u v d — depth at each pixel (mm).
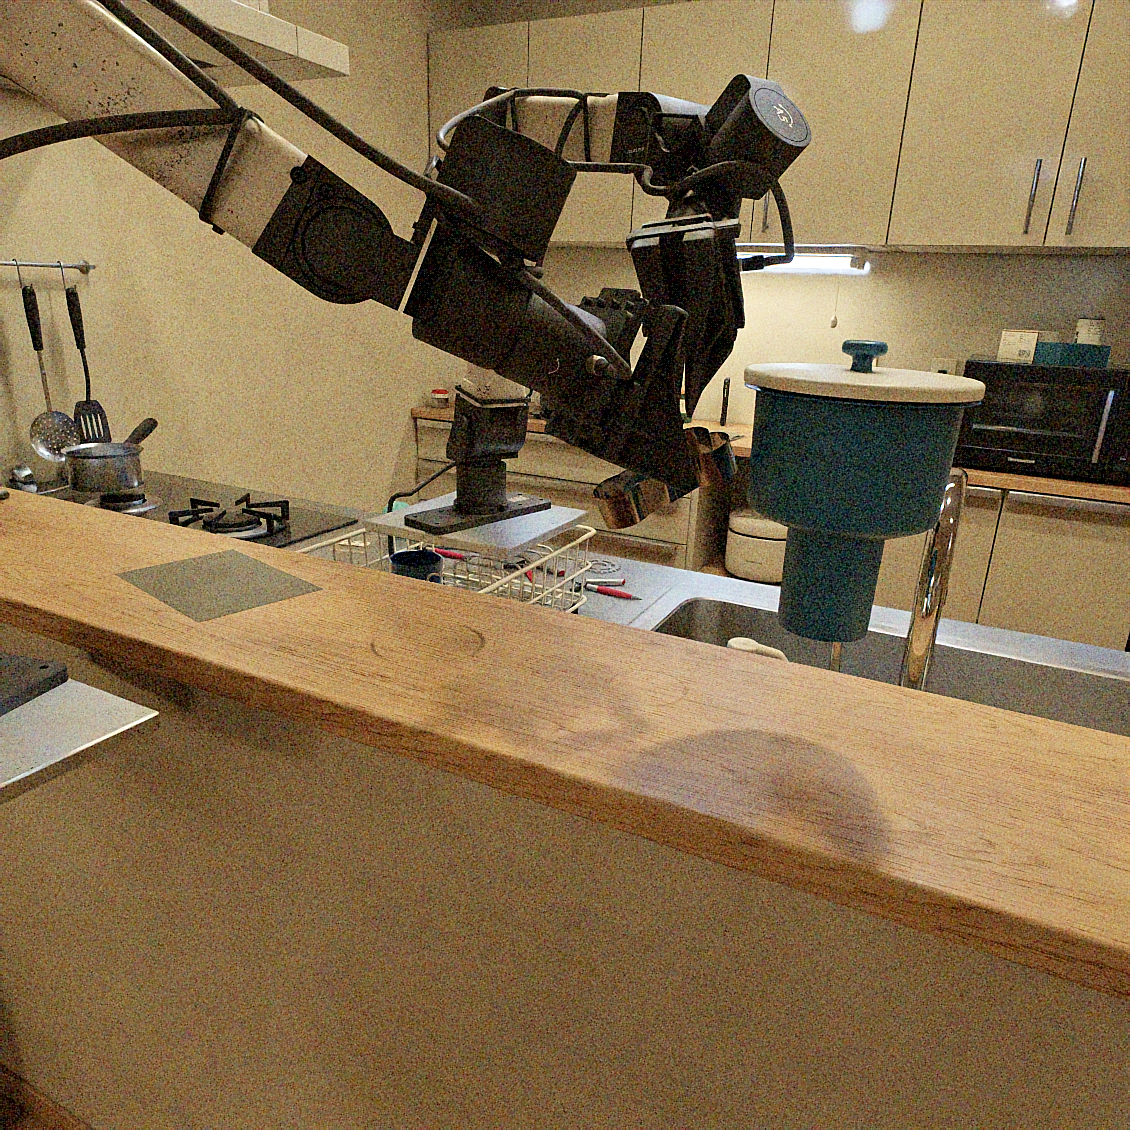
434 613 765
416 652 682
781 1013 618
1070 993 514
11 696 539
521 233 451
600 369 477
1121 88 1909
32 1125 1310
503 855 704
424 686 625
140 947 1032
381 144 2549
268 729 802
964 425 2172
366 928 816
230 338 2177
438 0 2665
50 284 1737
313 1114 954
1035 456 2118
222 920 930
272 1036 949
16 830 1099
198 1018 1015
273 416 2356
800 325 2664
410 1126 873
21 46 387
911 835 472
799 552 515
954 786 522
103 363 1871
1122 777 539
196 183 416
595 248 2904
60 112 404
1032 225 2056
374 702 598
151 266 1942
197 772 875
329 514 1619
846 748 561
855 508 462
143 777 925
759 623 1241
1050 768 547
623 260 2871
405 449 2925
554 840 673
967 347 2467
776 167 595
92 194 1782
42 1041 1247
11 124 1618
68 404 1816
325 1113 942
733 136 590
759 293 2695
